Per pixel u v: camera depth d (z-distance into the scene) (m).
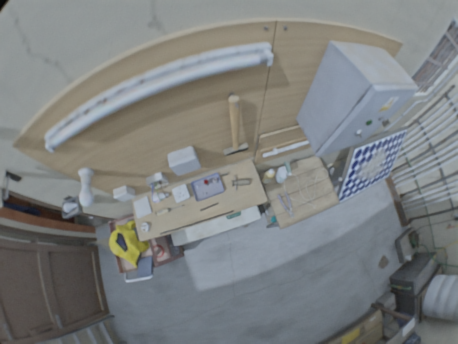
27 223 0.768
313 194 1.267
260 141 0.827
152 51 0.264
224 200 0.975
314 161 1.350
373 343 1.135
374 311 1.351
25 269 0.566
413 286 1.143
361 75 0.311
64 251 1.171
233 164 1.036
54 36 0.115
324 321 1.524
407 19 0.227
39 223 0.936
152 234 0.911
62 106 0.249
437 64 0.464
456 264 0.813
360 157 1.122
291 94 0.551
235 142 0.660
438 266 1.169
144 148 0.554
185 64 0.307
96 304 1.360
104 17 0.156
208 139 0.658
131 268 1.064
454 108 0.744
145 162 0.637
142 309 1.573
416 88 0.314
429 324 0.683
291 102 0.597
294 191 1.275
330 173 2.111
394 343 0.692
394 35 0.319
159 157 0.646
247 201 0.973
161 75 0.309
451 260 0.931
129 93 0.293
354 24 0.301
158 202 0.970
